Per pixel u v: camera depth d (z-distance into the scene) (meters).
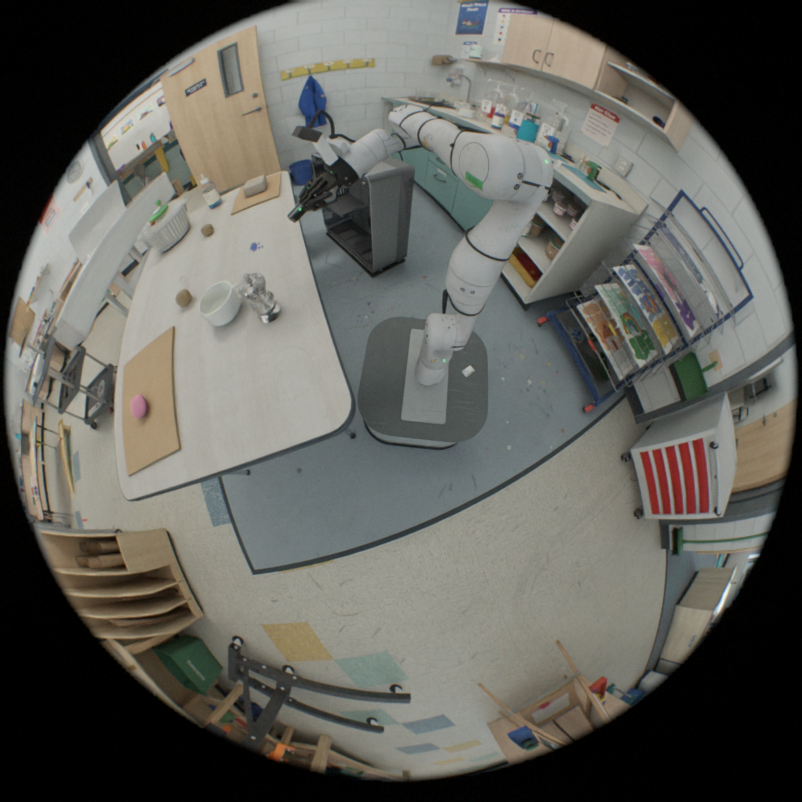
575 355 1.147
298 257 0.537
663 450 0.757
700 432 0.506
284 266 0.526
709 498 0.384
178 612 0.501
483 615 0.808
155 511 0.837
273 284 0.506
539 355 1.277
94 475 0.775
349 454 1.062
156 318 0.472
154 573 0.632
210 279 0.515
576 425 1.150
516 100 0.702
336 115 1.328
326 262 1.424
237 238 0.572
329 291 1.344
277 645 0.666
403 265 1.434
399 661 0.693
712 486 0.381
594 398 1.087
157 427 0.369
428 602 0.840
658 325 0.660
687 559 0.703
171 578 0.658
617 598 0.744
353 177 0.357
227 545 0.857
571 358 1.288
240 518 0.917
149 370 0.411
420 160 1.449
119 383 0.399
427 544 0.944
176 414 0.393
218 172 1.260
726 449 0.381
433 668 0.672
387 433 0.807
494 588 0.864
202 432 0.387
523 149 0.161
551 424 1.147
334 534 0.939
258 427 0.401
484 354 0.920
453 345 0.577
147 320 0.469
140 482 0.327
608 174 0.658
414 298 1.350
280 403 0.418
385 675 0.645
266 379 0.431
